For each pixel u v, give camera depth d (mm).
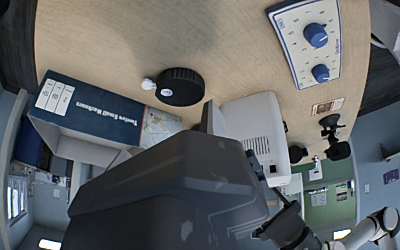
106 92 232
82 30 119
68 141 434
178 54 179
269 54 174
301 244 229
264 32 144
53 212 2878
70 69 171
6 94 769
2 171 617
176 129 321
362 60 140
